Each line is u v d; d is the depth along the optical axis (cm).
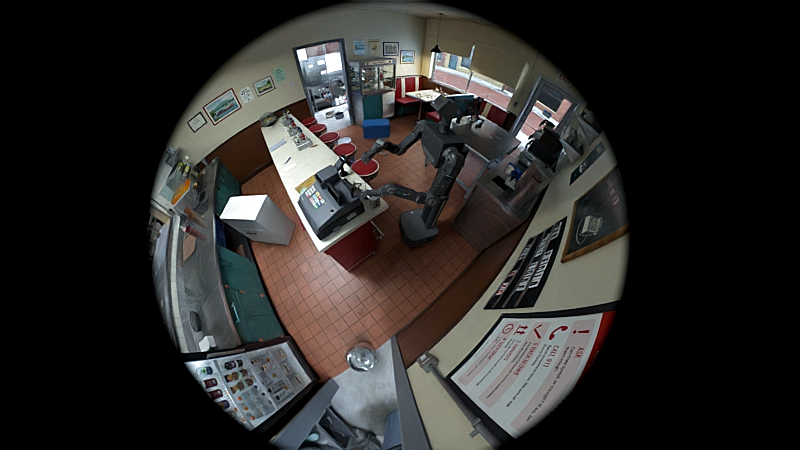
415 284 189.2
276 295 177.2
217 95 112.9
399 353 92.9
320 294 181.5
